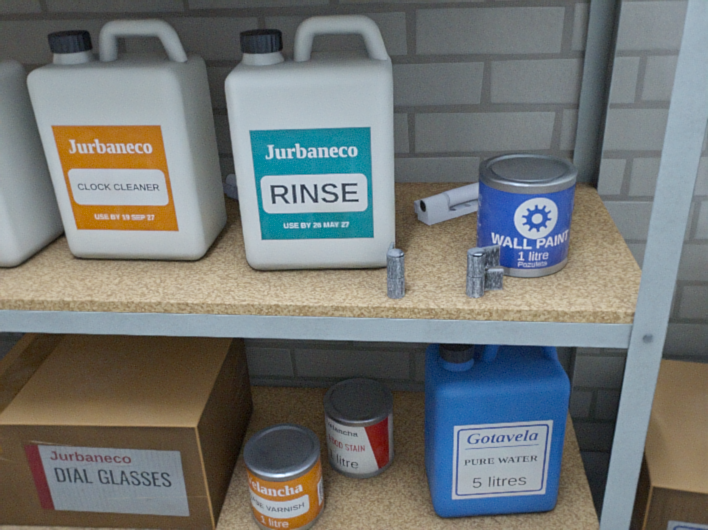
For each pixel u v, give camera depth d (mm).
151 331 818
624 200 1102
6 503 1033
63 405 989
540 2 983
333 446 1102
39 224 917
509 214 782
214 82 1088
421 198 1048
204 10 1041
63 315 822
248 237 827
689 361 1222
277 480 964
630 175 1082
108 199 851
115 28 807
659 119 1039
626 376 769
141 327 817
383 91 740
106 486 1001
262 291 810
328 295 795
